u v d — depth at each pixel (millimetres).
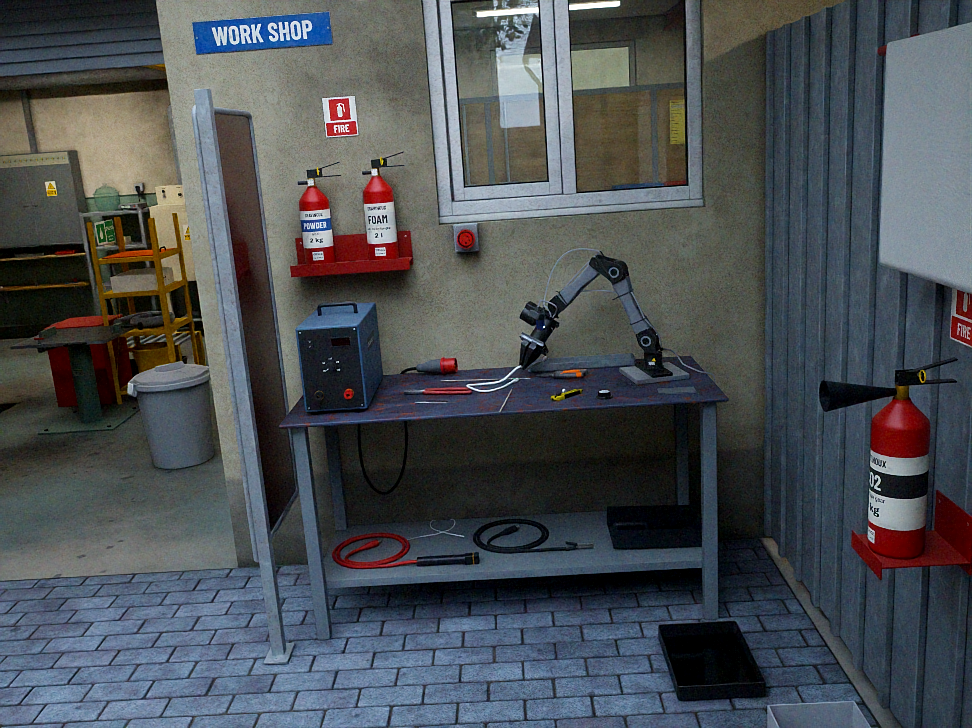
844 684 2741
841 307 2651
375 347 3307
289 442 3581
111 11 3522
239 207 3106
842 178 2579
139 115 9022
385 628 3254
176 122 3392
